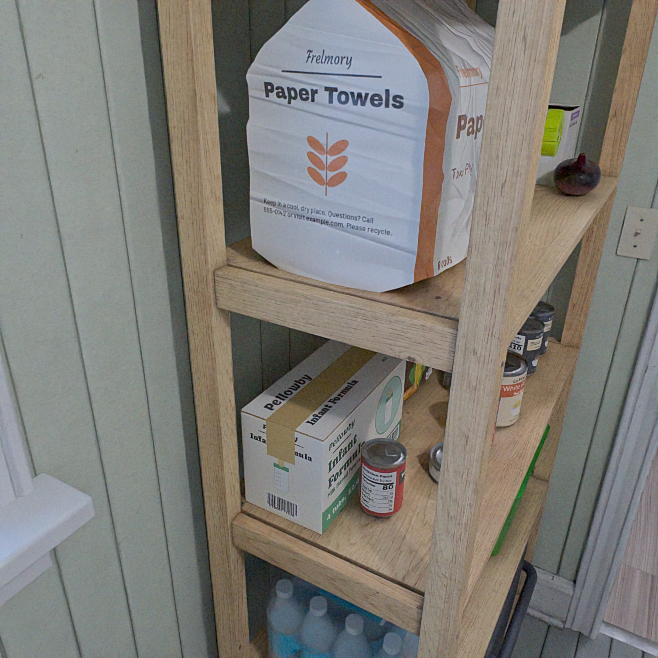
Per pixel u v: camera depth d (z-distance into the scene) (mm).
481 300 566
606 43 1244
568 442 1625
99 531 809
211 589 1107
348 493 939
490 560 1362
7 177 583
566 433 1618
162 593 969
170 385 865
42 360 667
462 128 632
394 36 566
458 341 594
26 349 646
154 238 770
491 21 1334
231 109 839
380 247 653
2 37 548
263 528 897
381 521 913
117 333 753
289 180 679
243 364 1016
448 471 661
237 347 989
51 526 625
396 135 600
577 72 1289
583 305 1384
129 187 715
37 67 582
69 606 798
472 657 1150
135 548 883
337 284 696
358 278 681
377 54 578
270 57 638
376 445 922
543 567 1822
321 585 859
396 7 619
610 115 1215
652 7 1116
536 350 1279
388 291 682
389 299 662
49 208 630
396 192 620
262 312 718
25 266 622
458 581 715
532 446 1086
